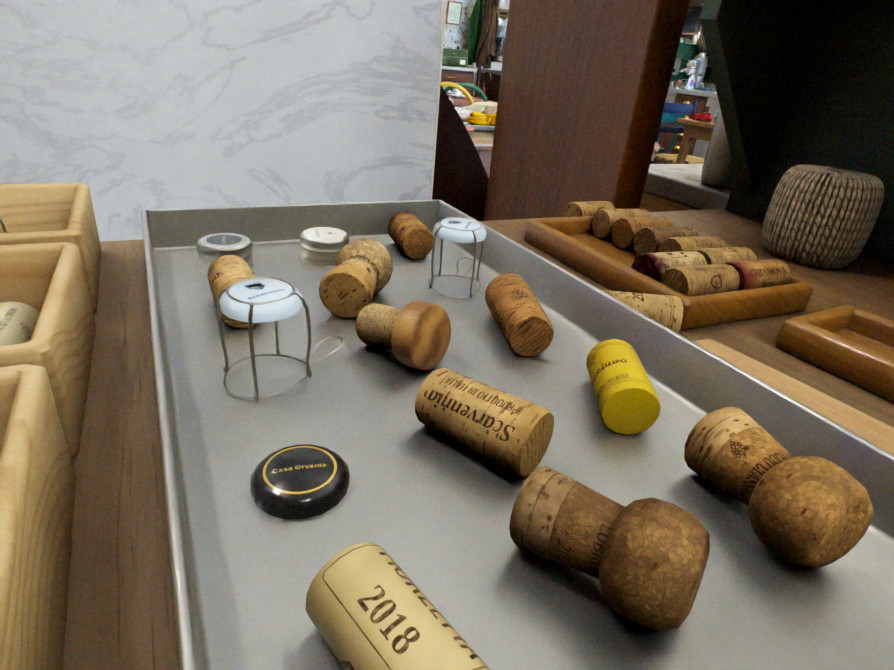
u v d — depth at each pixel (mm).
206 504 163
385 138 771
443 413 189
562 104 644
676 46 539
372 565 123
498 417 179
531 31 675
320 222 382
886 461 171
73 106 601
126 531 158
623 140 570
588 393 236
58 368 171
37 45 566
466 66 6203
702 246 383
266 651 125
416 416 211
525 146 718
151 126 642
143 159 653
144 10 592
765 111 535
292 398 214
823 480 150
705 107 5831
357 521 162
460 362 250
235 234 331
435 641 108
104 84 605
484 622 136
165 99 636
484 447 182
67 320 195
